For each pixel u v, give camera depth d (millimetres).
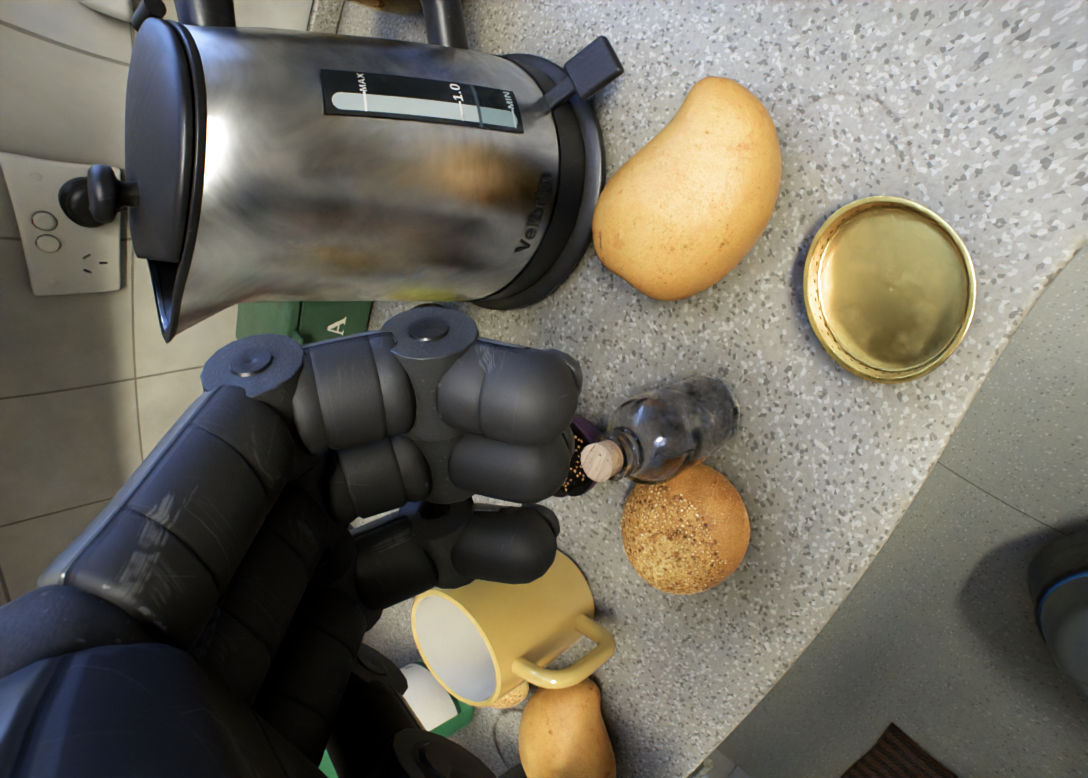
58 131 377
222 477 64
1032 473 833
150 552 52
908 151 211
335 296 275
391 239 252
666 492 295
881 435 242
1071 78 178
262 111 190
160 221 189
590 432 329
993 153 191
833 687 1129
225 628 69
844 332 247
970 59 191
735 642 309
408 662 567
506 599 334
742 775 1300
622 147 312
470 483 104
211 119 178
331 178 215
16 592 524
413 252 266
